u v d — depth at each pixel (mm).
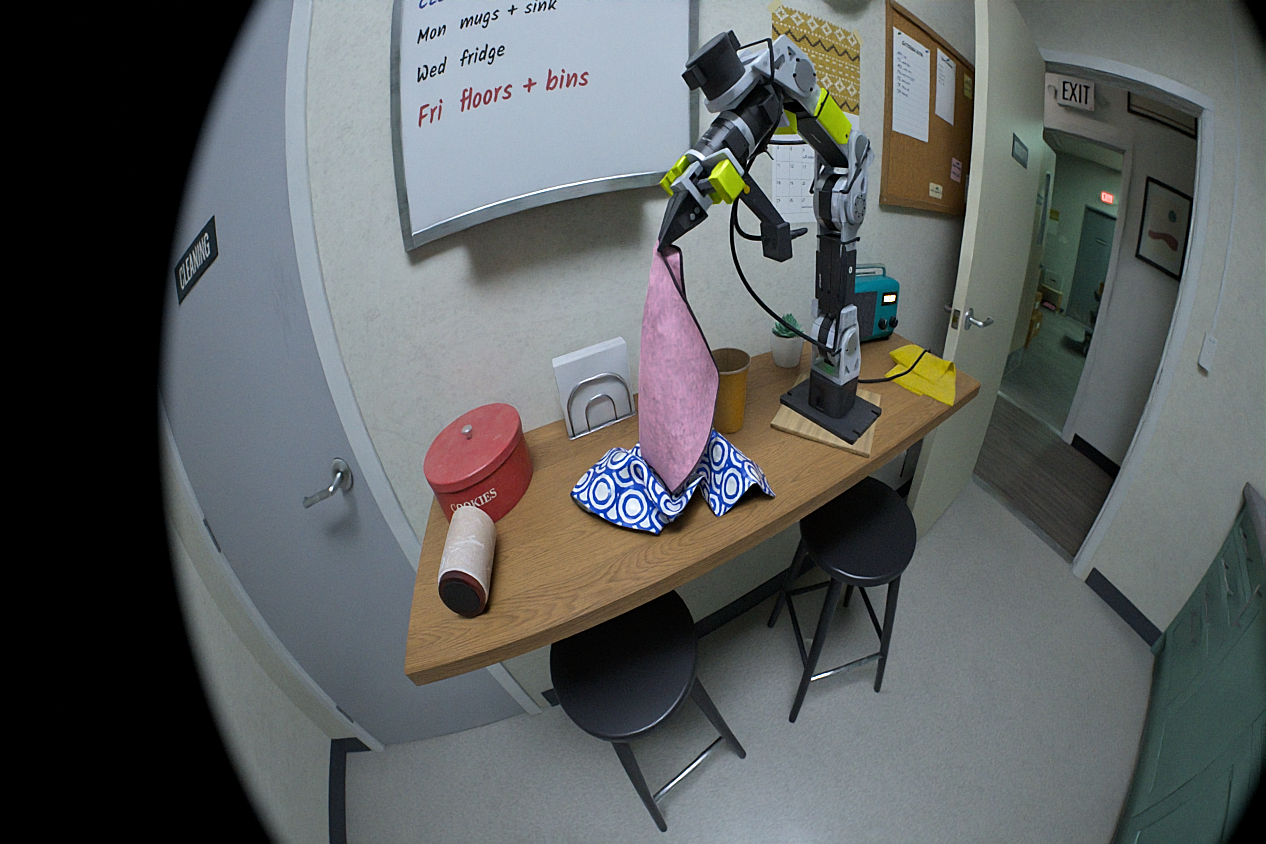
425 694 645
